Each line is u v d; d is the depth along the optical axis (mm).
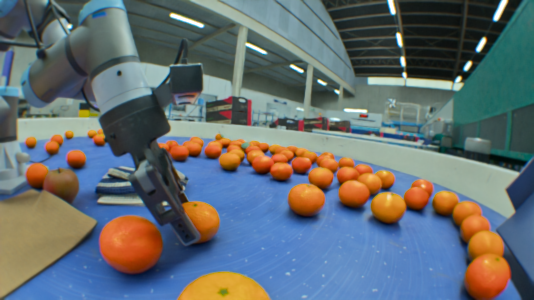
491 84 690
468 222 199
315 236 268
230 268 187
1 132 159
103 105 153
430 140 2174
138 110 163
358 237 264
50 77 123
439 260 178
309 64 11375
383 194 316
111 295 107
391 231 276
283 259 211
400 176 705
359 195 356
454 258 172
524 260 70
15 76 3833
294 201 322
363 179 461
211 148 727
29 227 121
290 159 807
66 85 146
